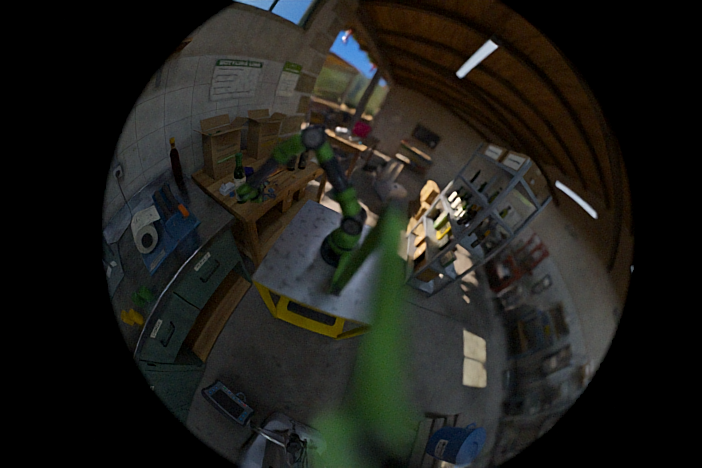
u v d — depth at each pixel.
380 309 0.110
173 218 0.251
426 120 4.433
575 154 0.769
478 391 0.981
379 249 0.173
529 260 1.968
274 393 0.568
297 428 0.364
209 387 0.211
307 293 0.511
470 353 1.409
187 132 0.354
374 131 5.183
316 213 0.798
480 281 2.678
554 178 2.049
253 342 0.766
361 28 0.821
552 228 2.003
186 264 0.292
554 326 1.098
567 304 1.025
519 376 1.107
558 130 0.823
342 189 0.454
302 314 0.939
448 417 0.493
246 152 0.927
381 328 0.099
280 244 0.586
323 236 0.719
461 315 1.828
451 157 5.022
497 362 1.386
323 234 0.727
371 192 2.982
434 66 1.413
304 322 0.959
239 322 0.802
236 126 0.588
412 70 2.302
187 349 0.328
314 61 0.865
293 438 0.206
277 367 0.729
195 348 0.399
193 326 0.489
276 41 0.386
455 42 0.739
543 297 1.703
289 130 1.393
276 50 0.466
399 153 5.519
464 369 1.214
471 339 1.581
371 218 2.406
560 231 1.737
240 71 0.394
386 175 2.913
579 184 1.157
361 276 0.664
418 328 1.456
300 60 0.737
